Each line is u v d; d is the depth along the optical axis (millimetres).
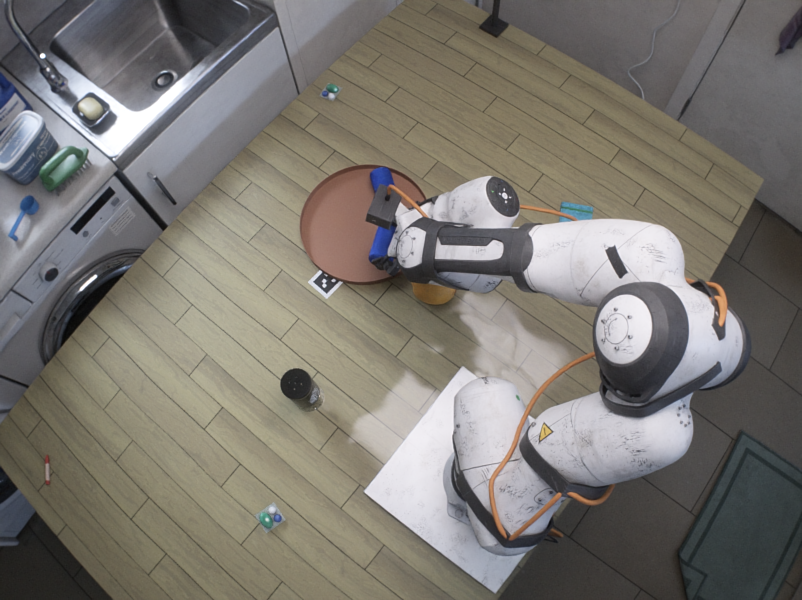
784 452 1846
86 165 1254
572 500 1833
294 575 1096
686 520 1791
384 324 1264
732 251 2106
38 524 1838
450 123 1432
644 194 1351
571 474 660
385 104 1458
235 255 1330
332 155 1412
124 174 1329
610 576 1745
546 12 2145
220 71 1378
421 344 1246
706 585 1709
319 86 1487
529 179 1372
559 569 1761
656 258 617
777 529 1753
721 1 1589
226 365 1244
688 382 570
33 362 1451
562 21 2130
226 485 1158
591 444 627
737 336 595
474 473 783
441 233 826
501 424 789
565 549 1781
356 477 1158
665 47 1905
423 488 1133
